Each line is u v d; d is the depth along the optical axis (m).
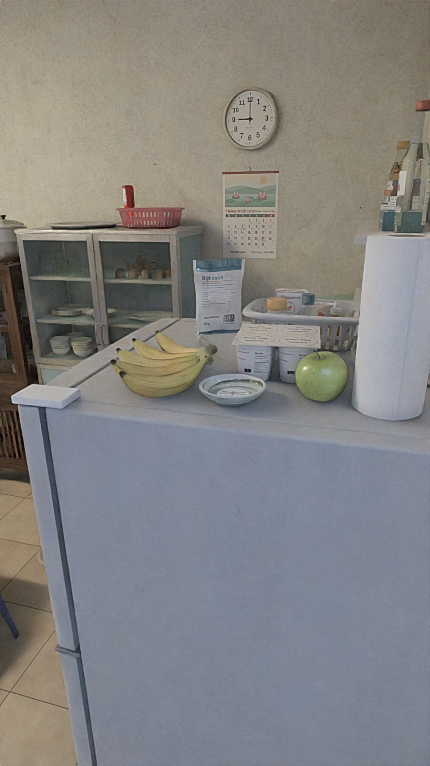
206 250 2.884
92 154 2.873
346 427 0.625
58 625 0.854
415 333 0.601
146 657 0.820
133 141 2.783
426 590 0.628
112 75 2.692
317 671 0.726
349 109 2.442
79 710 0.922
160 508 0.702
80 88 2.763
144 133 2.752
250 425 0.634
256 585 0.702
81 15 2.631
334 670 0.716
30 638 2.224
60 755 1.757
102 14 2.601
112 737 0.923
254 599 0.712
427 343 0.613
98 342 2.778
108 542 0.753
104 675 0.866
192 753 0.874
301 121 2.517
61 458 0.720
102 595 0.797
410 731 0.717
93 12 2.610
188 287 2.697
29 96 2.858
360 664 0.699
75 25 2.657
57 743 1.796
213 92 2.583
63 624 0.849
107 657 0.847
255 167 2.653
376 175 2.508
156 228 2.607
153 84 2.651
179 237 2.484
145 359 0.787
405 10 2.248
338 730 0.756
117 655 0.838
